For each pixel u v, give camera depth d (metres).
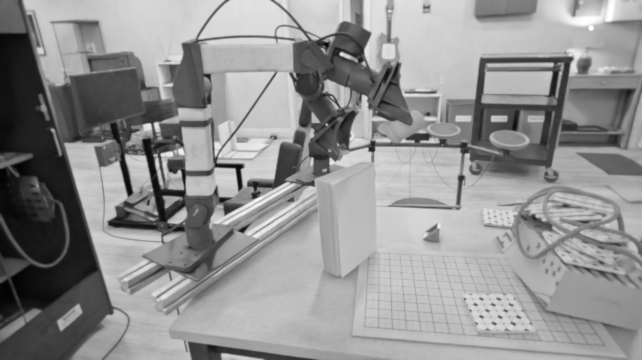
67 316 1.518
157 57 4.986
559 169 3.472
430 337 0.650
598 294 0.631
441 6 4.083
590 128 4.086
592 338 0.632
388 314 0.709
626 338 0.632
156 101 3.144
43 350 1.416
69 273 1.719
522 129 4.022
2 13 1.227
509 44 4.077
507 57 2.991
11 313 1.735
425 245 0.943
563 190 0.801
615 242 0.680
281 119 4.936
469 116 4.081
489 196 2.965
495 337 0.644
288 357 0.711
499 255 0.880
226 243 0.903
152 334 1.691
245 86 4.876
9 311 1.750
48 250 1.694
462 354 0.617
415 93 4.207
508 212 1.076
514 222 0.914
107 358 1.569
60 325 1.487
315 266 0.876
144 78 4.948
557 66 3.023
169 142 2.442
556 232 0.733
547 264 0.695
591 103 4.115
